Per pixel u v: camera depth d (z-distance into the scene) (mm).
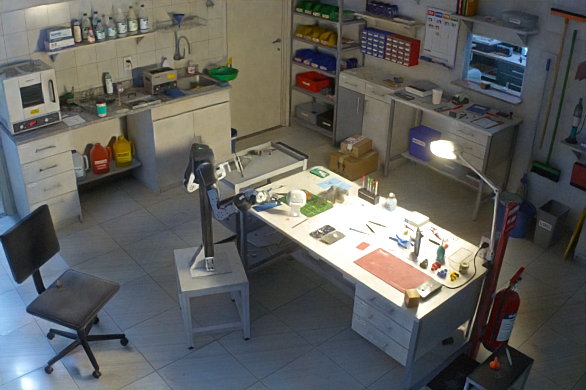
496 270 3032
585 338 3675
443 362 3256
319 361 3525
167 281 4195
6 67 4314
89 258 4414
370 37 5818
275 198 3192
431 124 5696
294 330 3771
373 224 3416
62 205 4646
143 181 5490
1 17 4221
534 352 3575
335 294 4109
